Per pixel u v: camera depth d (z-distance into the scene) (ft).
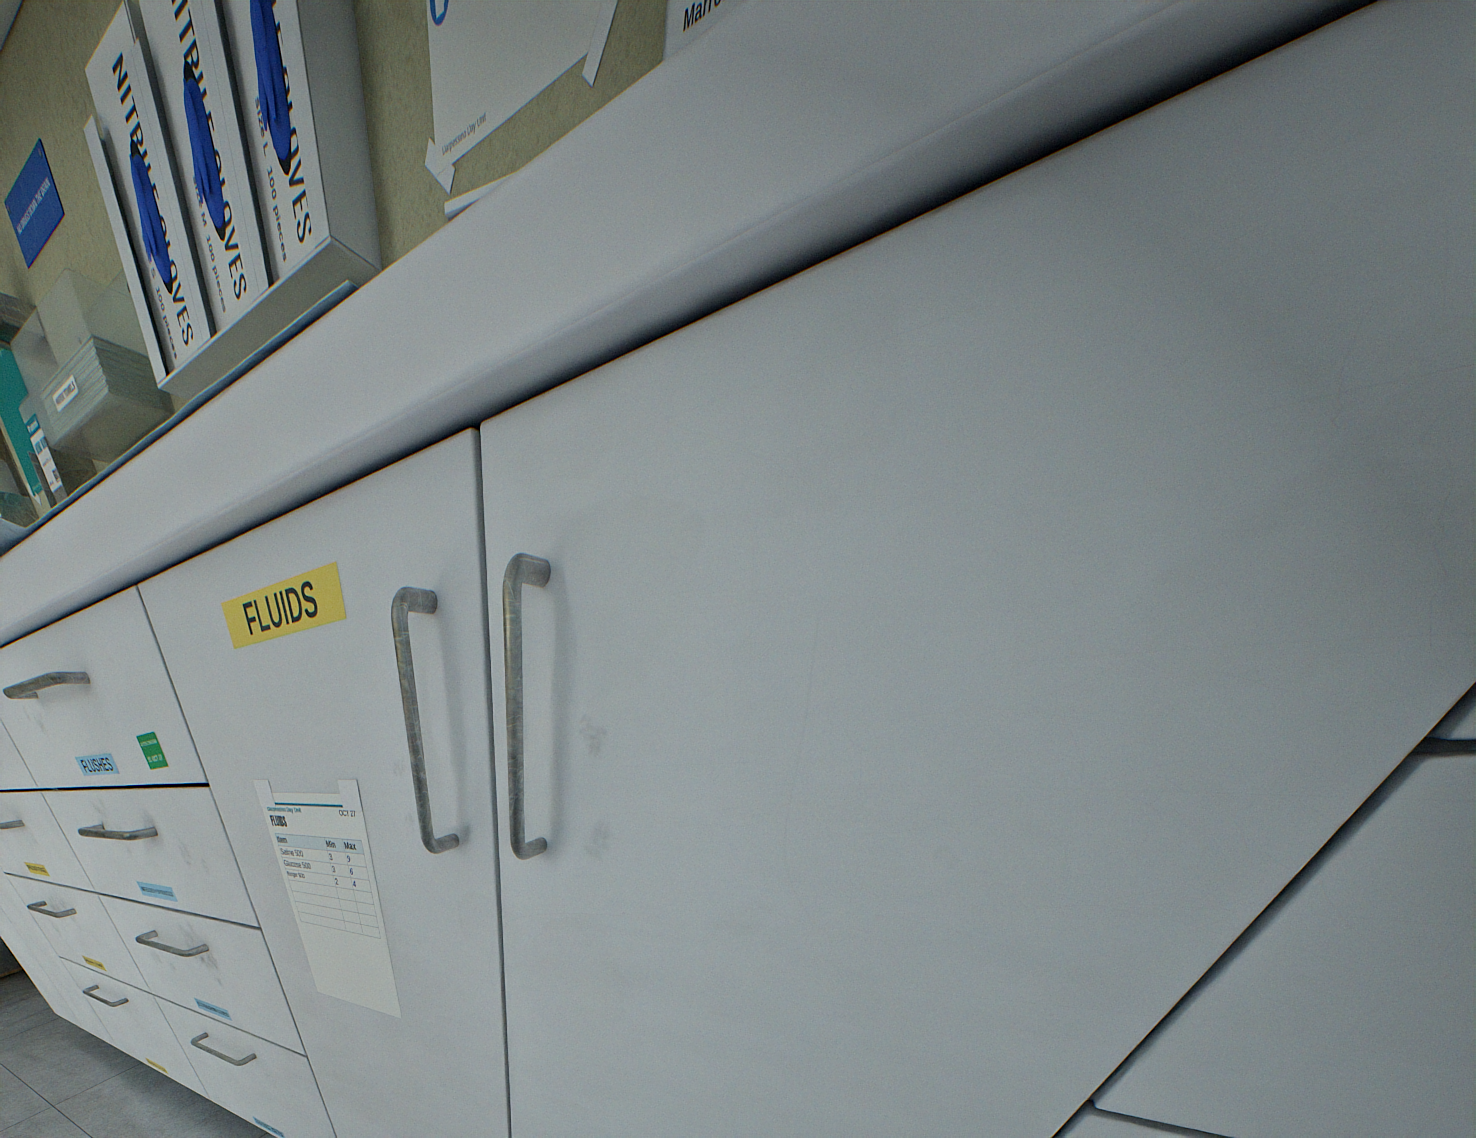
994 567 0.599
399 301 0.710
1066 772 0.652
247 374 0.874
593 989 1.258
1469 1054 0.597
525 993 1.394
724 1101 1.220
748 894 0.941
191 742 1.618
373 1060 2.071
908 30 0.433
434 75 1.710
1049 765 0.657
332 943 1.779
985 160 0.477
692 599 0.763
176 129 2.006
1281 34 0.401
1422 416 0.436
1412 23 0.371
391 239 1.987
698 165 0.523
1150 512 0.527
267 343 0.826
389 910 1.522
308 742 1.342
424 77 1.726
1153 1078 0.765
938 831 0.750
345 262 1.973
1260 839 0.597
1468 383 0.421
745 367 0.621
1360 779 0.542
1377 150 0.397
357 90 1.806
